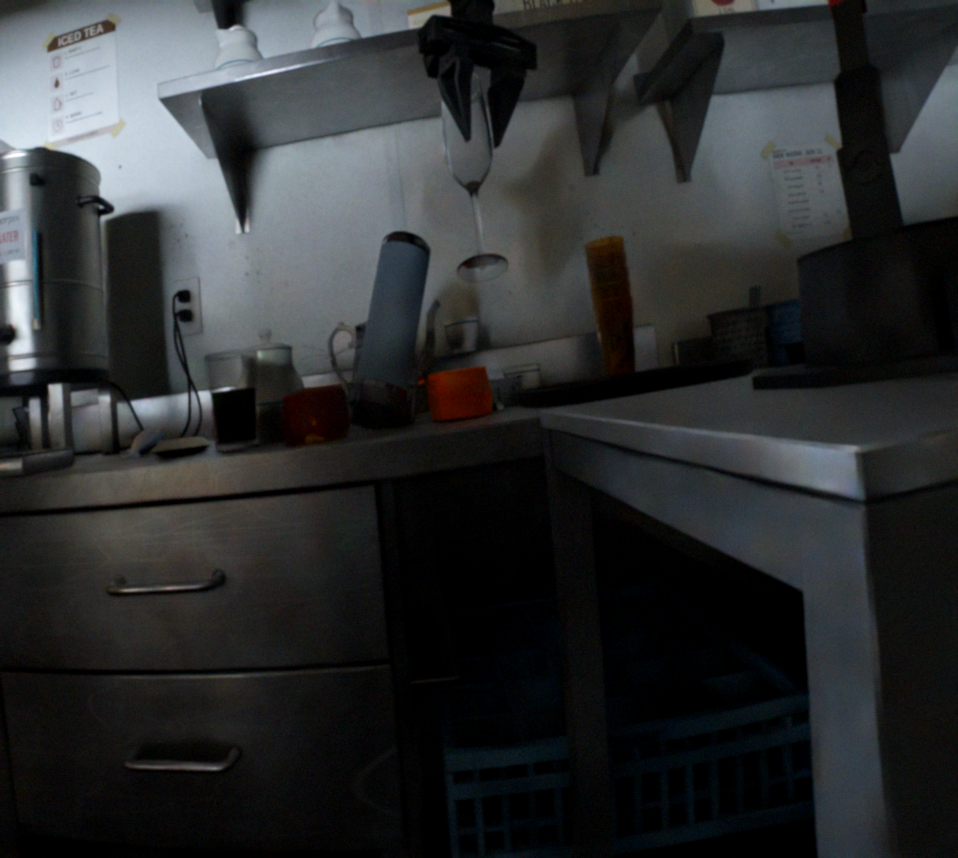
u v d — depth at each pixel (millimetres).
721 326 1047
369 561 665
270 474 669
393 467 649
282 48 1380
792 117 1185
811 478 178
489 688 851
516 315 1244
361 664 663
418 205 1297
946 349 298
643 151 1233
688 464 286
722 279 1182
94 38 1462
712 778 615
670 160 1222
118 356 1372
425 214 1293
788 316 1084
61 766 697
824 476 171
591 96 1185
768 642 755
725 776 644
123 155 1418
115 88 1438
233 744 667
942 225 306
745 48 1024
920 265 308
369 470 653
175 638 690
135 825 676
